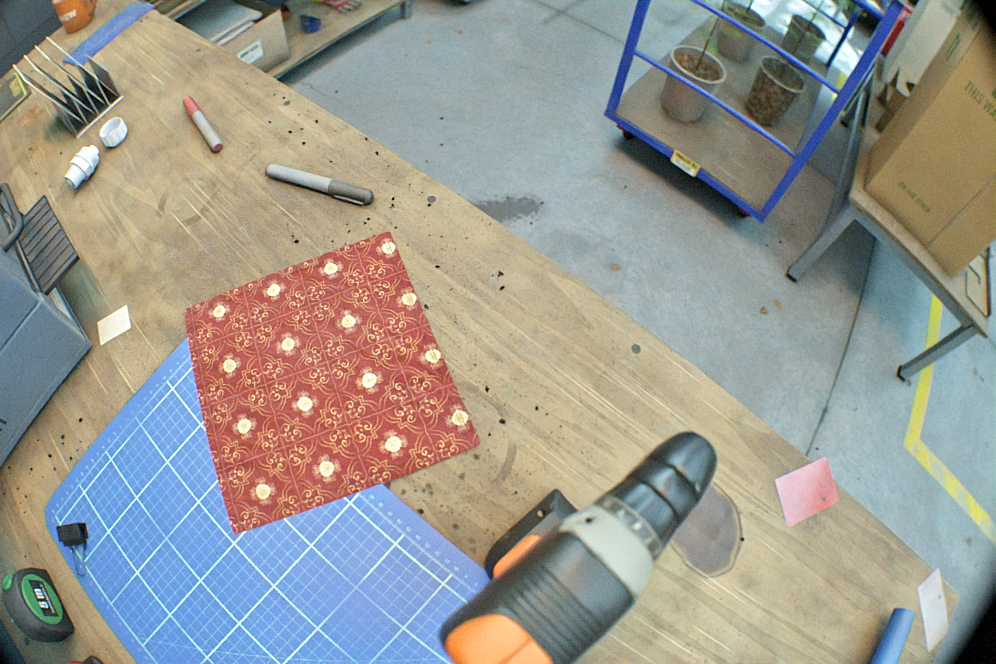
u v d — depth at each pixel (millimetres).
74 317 444
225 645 336
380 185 549
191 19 1454
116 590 341
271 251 507
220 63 650
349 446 423
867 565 381
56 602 312
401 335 472
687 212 1605
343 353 461
